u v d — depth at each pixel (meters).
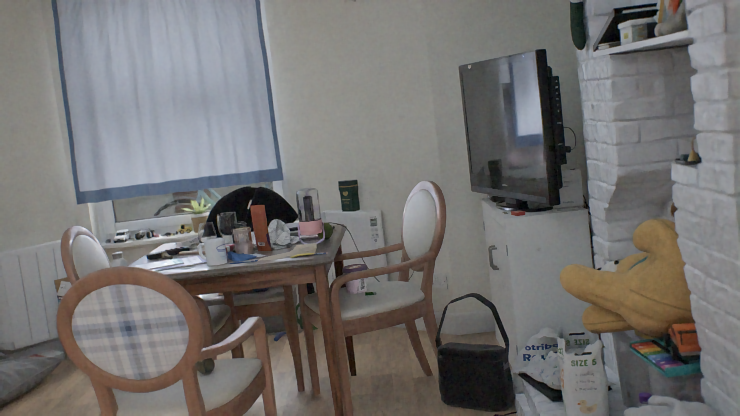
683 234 2.373
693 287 2.352
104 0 5.245
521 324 3.798
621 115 2.929
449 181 4.658
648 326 2.630
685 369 2.381
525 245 3.757
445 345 3.685
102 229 5.639
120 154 5.339
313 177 5.385
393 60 4.757
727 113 1.991
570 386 2.850
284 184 5.604
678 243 2.418
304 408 3.867
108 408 2.599
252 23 5.230
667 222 2.685
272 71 5.521
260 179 5.392
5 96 5.182
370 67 4.888
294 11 5.257
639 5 2.806
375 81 4.879
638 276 2.669
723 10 1.959
